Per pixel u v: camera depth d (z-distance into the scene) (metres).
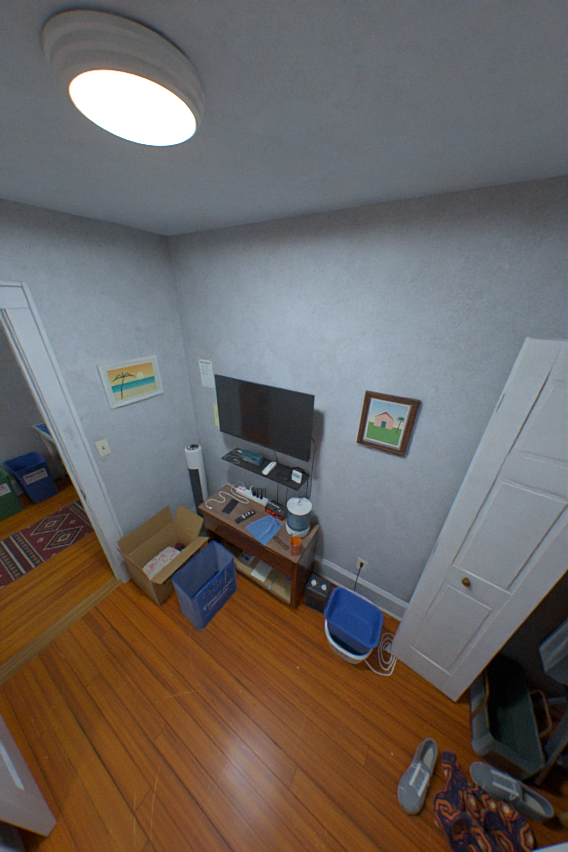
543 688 1.467
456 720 1.410
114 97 0.420
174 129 0.496
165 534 2.218
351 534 1.800
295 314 1.398
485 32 0.369
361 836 1.101
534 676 1.468
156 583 1.825
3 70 0.447
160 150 0.684
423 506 1.431
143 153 0.700
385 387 1.293
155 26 0.369
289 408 1.452
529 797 1.175
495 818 1.095
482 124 0.561
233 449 2.030
